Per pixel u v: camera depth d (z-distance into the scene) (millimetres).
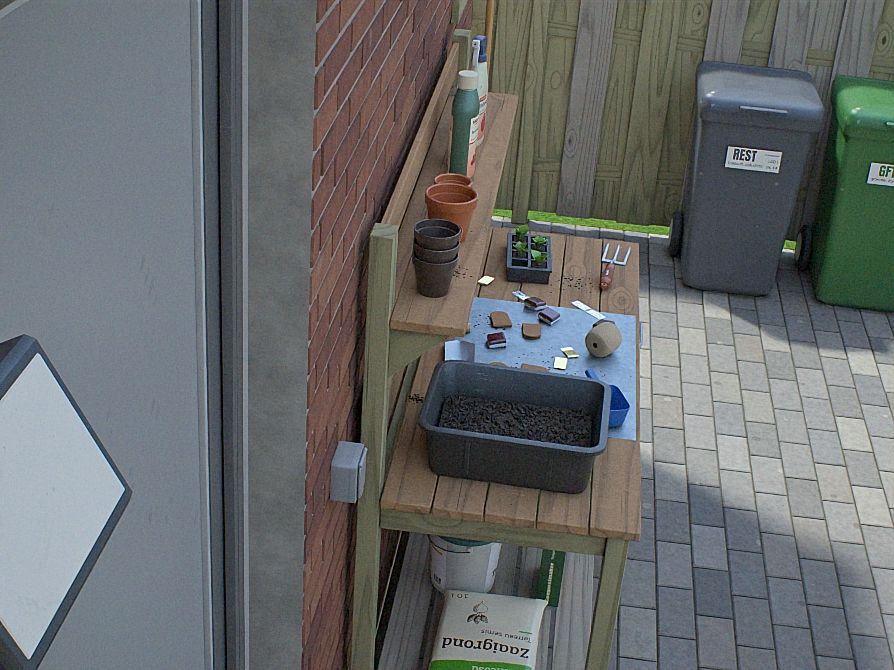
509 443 2761
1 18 1162
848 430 4817
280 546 2326
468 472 2840
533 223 6195
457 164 3130
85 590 1617
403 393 3183
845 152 5298
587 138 5962
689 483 4464
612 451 2989
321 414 2320
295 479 2255
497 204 6161
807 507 4384
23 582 681
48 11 1293
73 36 1366
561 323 3492
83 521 746
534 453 2784
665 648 3747
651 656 3714
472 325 3449
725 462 4582
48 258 1373
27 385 737
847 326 5523
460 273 2777
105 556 1680
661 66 5771
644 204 6077
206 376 2036
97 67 1447
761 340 5376
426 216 3014
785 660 3735
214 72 1863
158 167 1710
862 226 5446
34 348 756
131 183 1610
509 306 3554
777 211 5457
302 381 2163
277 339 2131
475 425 2920
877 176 5308
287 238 2046
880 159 5283
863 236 5469
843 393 5044
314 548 2425
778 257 5576
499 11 5741
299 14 1879
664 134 5932
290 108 1946
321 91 1958
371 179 2584
